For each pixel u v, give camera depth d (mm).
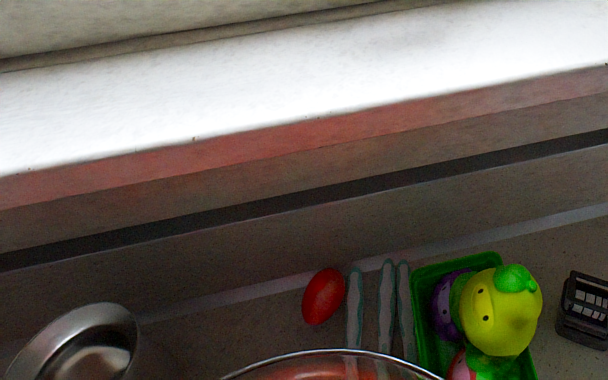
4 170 256
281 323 411
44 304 383
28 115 285
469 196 424
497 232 464
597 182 456
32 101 294
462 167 407
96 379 358
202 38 338
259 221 382
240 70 310
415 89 292
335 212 396
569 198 462
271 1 343
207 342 402
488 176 413
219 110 283
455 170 405
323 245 419
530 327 325
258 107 284
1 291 363
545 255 449
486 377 328
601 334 373
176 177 339
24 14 310
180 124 276
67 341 330
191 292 416
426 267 394
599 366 380
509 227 466
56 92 300
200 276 406
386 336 389
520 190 436
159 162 271
